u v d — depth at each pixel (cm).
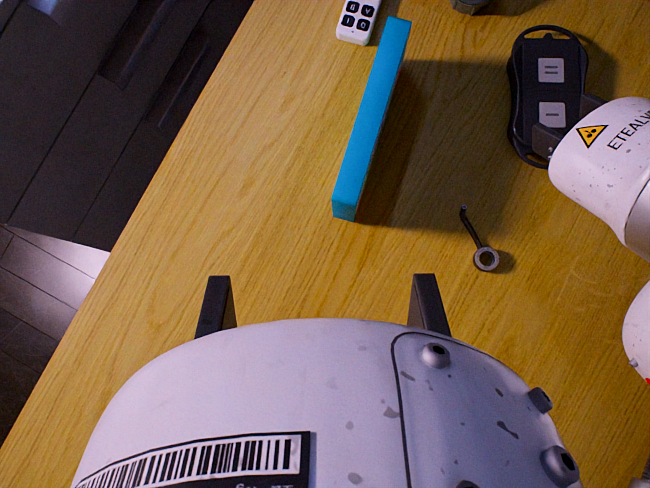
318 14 49.4
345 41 48.9
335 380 6.8
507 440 6.6
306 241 46.5
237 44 49.4
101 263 127.2
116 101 73.5
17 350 125.4
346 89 48.3
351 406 6.5
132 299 46.7
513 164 46.5
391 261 45.9
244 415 6.5
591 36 47.7
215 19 88.3
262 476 5.8
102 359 46.1
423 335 7.9
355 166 39.3
